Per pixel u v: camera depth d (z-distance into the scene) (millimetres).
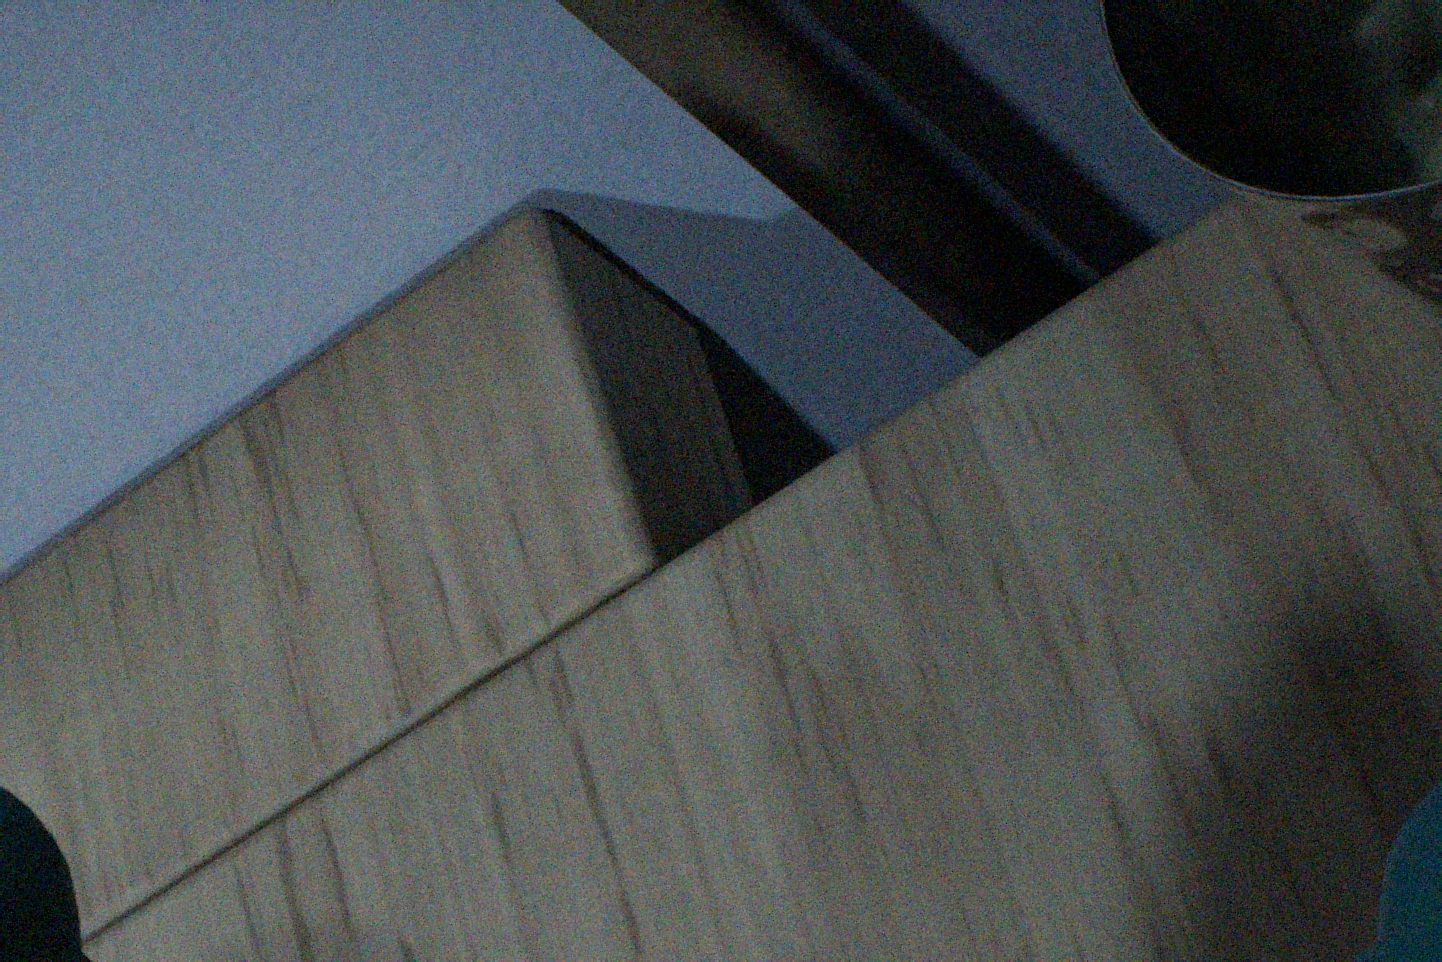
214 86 405
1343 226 258
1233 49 278
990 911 359
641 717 392
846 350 460
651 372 426
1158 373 366
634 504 403
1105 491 366
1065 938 353
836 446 474
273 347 439
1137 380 368
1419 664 340
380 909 405
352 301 436
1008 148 437
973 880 361
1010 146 437
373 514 424
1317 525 351
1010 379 377
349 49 405
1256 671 350
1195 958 345
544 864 394
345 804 413
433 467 421
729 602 390
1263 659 350
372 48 405
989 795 363
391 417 427
